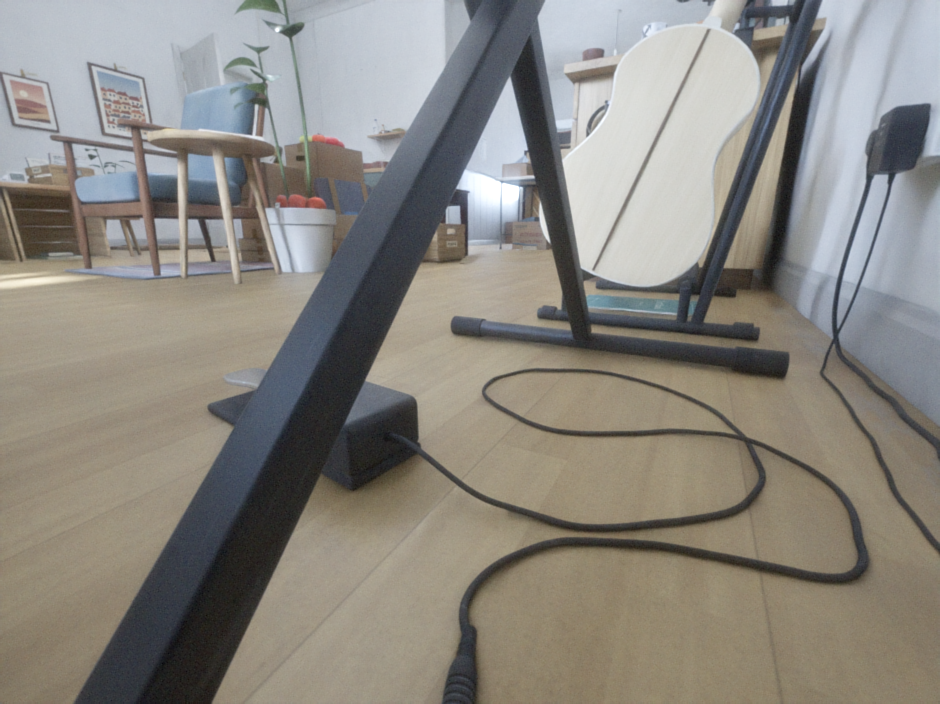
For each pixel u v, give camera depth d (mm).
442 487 308
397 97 5191
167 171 4547
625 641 193
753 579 227
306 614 206
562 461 344
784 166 1585
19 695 169
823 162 1035
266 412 137
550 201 440
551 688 173
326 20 5409
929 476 325
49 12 3612
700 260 1424
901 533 263
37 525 267
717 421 418
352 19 5229
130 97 4163
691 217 819
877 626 200
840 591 220
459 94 197
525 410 442
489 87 216
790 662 183
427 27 4801
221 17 4831
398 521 272
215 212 1854
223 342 707
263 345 689
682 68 775
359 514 278
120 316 918
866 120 776
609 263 911
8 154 3507
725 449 364
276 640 192
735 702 168
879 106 722
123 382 519
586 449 363
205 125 2040
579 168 894
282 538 134
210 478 131
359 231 170
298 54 5745
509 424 410
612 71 1403
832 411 443
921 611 209
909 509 281
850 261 754
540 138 383
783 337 757
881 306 578
